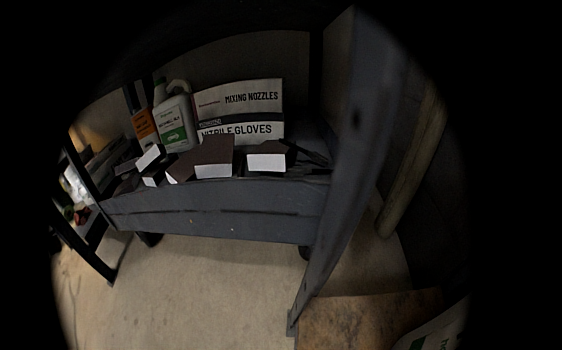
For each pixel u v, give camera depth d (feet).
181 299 1.163
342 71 1.041
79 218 0.855
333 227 0.276
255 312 1.102
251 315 1.091
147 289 1.205
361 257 1.270
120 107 1.268
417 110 0.691
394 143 1.250
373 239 1.366
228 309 1.121
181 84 0.845
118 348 0.822
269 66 1.182
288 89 1.367
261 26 0.691
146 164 0.837
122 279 1.257
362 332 0.606
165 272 1.309
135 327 0.978
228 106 0.923
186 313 1.098
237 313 1.102
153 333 0.975
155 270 1.323
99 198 0.846
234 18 0.490
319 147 1.091
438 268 0.665
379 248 1.299
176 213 0.821
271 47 1.005
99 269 1.012
